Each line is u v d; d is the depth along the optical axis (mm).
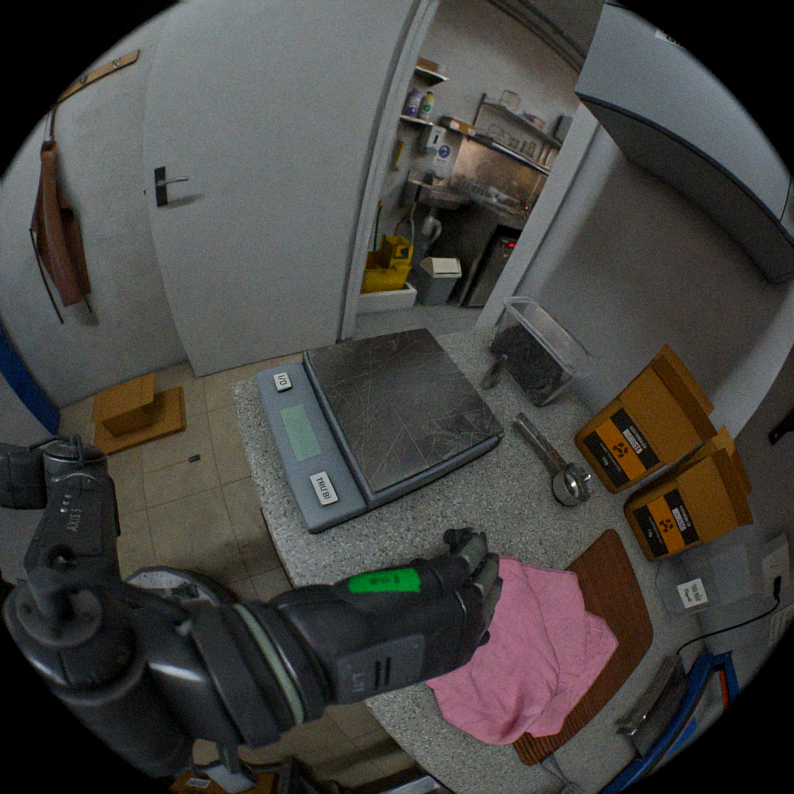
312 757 364
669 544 242
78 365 802
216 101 377
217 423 1154
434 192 1523
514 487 319
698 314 231
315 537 237
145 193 494
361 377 304
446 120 1263
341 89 533
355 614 87
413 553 249
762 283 105
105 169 341
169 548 763
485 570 139
